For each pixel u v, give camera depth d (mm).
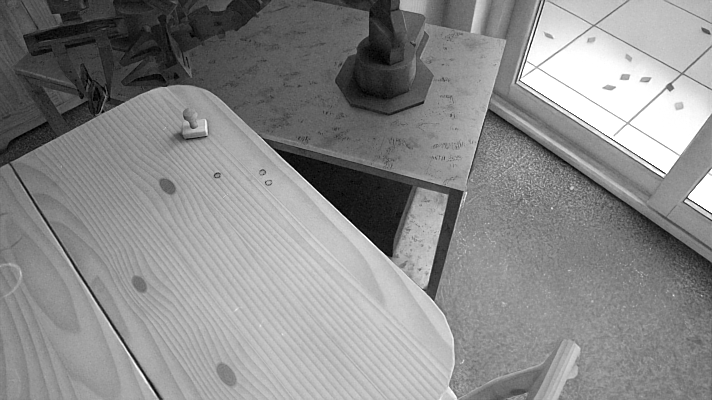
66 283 837
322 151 1056
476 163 1944
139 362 763
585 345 1540
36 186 953
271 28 1279
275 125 1088
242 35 1264
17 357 766
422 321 800
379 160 1032
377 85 1100
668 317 1589
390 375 752
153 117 1056
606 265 1696
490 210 1825
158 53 905
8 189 949
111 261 861
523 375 702
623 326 1573
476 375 1490
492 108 2100
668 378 1480
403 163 1027
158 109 1069
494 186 1886
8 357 766
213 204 929
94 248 876
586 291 1642
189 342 780
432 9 1783
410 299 821
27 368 756
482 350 1533
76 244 880
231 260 863
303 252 871
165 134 1028
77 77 824
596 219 1801
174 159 990
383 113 1102
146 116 1058
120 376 750
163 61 825
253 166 980
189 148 1007
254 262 860
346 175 1506
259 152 1000
